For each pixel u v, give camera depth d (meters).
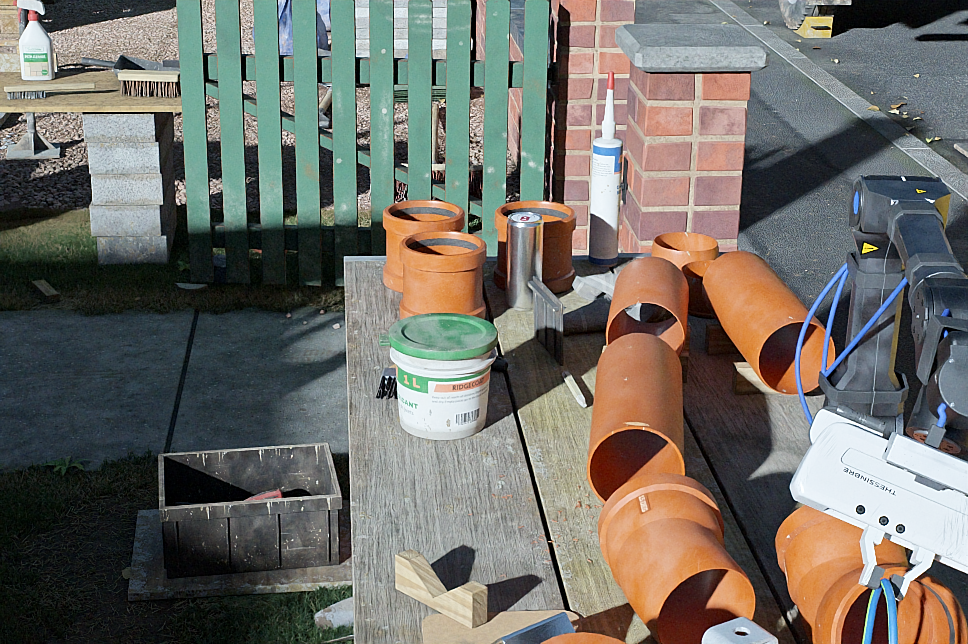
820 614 1.542
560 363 2.339
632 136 3.505
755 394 2.255
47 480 3.697
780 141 6.758
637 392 1.914
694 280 2.533
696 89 3.347
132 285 4.928
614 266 2.763
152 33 8.755
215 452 3.457
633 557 1.640
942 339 1.414
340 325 4.675
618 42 3.483
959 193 6.055
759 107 7.330
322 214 5.656
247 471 3.486
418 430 2.101
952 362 1.342
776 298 2.230
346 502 3.598
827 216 5.759
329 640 3.077
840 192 6.051
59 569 3.344
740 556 1.822
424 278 2.435
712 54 3.289
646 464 1.975
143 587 3.241
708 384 2.285
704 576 1.722
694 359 2.373
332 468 3.391
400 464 2.030
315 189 4.704
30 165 6.242
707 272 2.422
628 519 1.677
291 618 3.177
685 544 1.614
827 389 1.803
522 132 4.612
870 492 1.380
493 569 1.786
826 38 8.893
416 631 1.664
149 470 3.781
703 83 3.340
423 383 2.069
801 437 2.123
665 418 1.870
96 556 3.393
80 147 6.505
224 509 3.234
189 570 3.275
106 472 3.749
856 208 1.679
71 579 3.307
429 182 4.678
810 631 1.581
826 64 8.238
